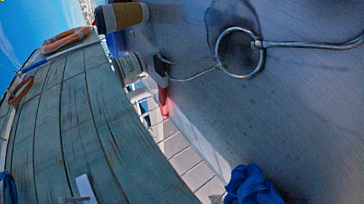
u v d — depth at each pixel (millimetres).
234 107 149
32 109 365
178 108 291
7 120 292
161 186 270
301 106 75
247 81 118
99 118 383
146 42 281
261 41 80
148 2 192
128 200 245
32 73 561
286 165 102
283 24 61
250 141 145
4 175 122
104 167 283
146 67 353
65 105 404
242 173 158
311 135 71
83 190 222
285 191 107
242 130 152
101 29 173
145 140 351
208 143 243
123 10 171
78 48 731
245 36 95
